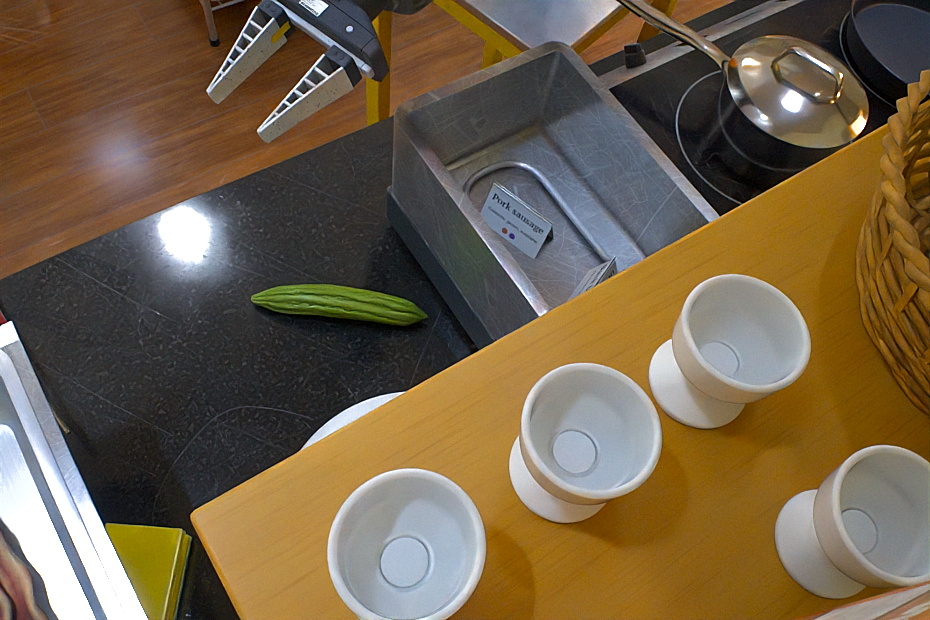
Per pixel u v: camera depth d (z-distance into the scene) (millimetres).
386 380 881
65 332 863
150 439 821
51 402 776
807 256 406
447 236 814
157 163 2038
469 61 2326
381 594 280
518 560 320
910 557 302
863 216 422
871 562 307
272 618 299
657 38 1178
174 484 804
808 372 375
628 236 908
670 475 343
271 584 305
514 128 945
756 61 920
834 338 385
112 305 884
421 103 804
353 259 946
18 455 646
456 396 348
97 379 844
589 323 373
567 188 932
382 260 950
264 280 920
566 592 316
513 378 356
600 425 318
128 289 895
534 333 367
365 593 276
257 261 930
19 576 590
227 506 316
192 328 882
